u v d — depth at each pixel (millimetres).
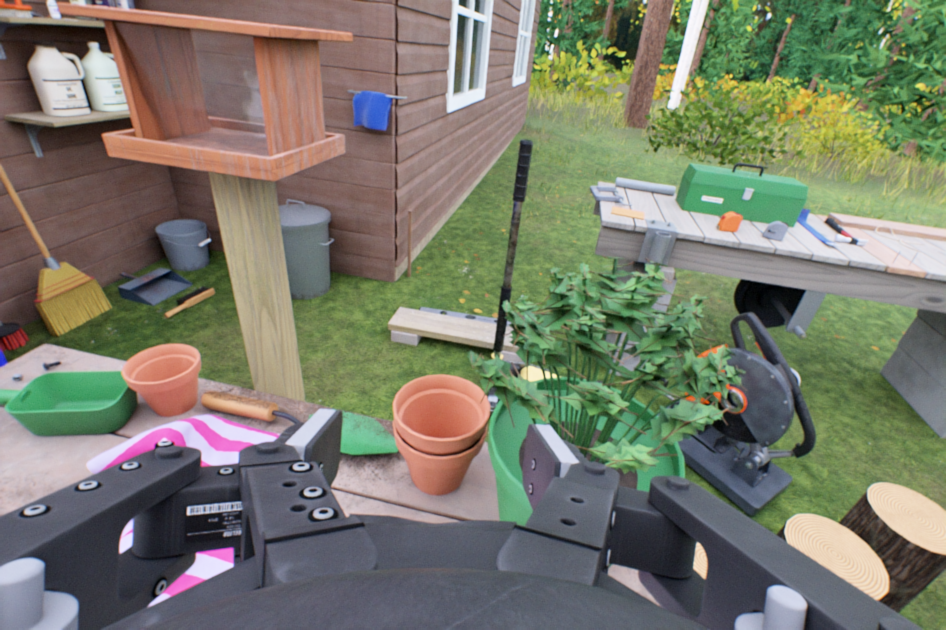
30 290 2176
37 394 628
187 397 662
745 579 77
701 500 98
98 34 2260
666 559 101
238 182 915
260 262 1003
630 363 2255
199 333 2263
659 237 1798
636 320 416
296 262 2501
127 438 624
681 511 94
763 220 2069
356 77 2341
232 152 789
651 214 2011
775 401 1554
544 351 378
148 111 854
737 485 1688
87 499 74
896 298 1825
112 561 74
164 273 2605
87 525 69
